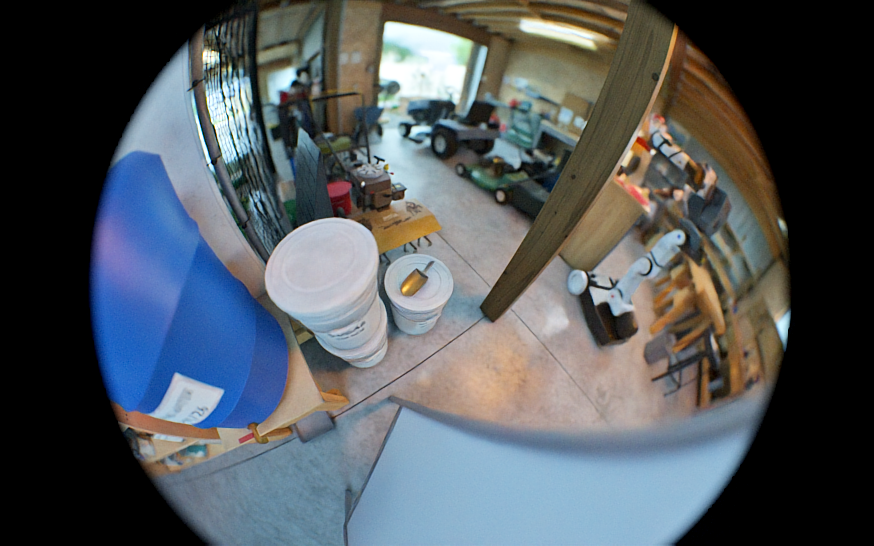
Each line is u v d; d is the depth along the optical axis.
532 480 0.130
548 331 1.284
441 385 1.000
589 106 2.230
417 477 0.291
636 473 0.055
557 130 2.733
